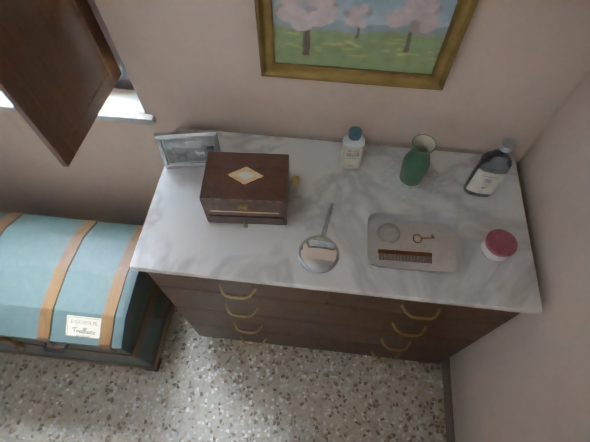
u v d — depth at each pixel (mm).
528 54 1016
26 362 1887
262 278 1106
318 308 1306
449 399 1741
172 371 1867
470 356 1592
